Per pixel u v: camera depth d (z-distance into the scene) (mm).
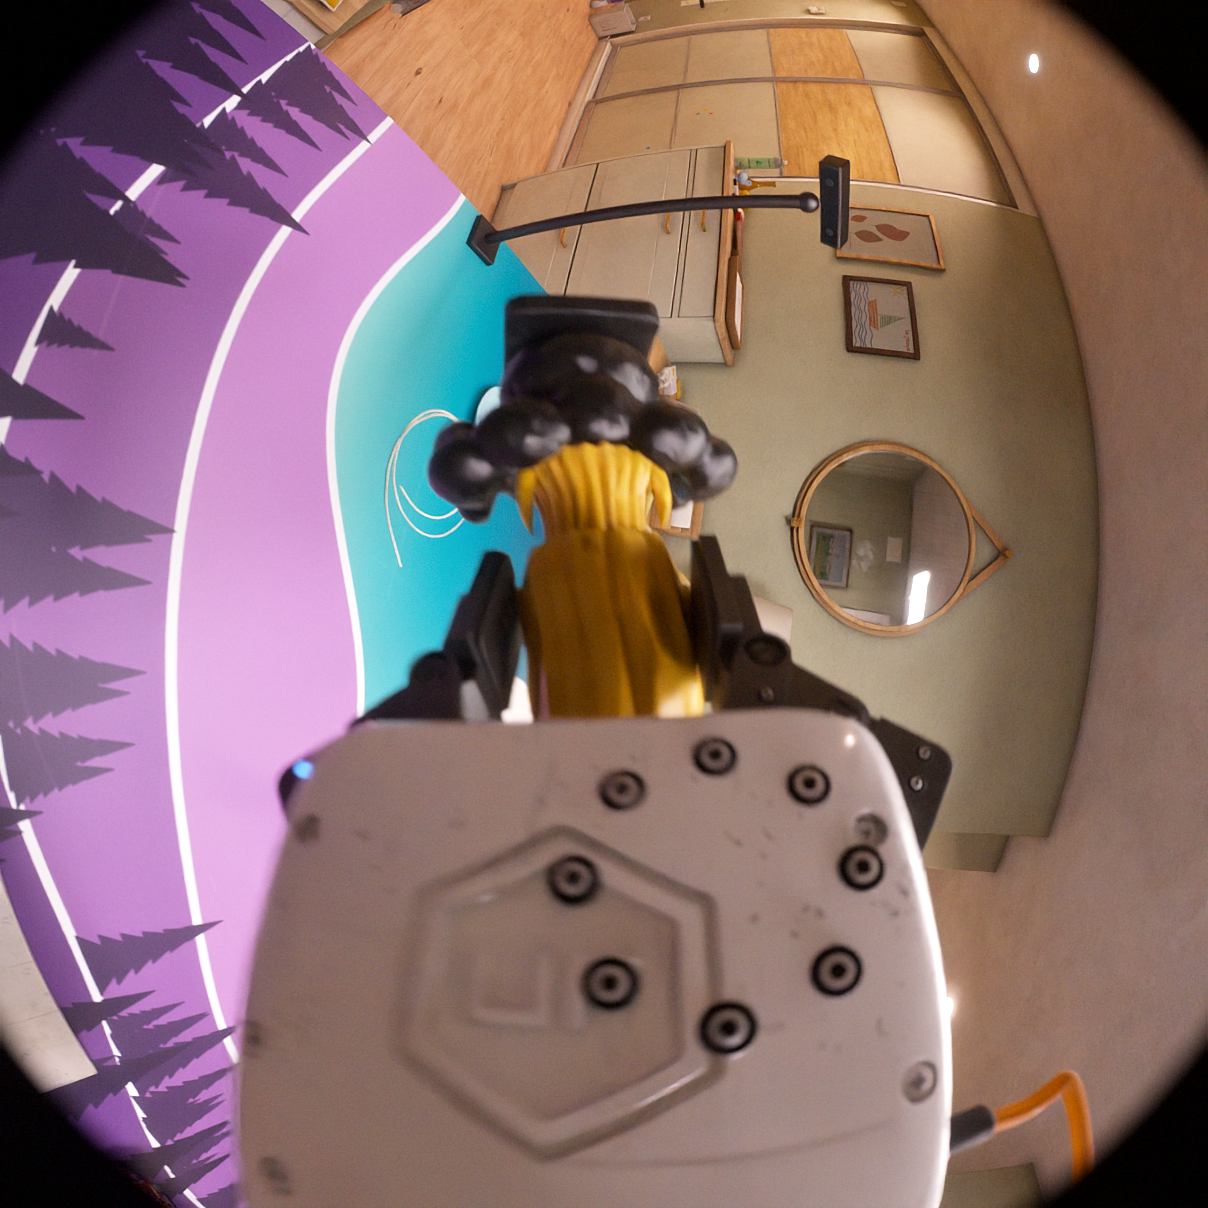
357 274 393
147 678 269
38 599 174
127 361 209
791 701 93
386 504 515
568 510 136
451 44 920
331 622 465
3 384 117
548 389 135
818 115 1275
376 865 54
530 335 148
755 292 1355
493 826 58
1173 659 564
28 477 155
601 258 1287
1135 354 644
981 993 895
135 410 228
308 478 409
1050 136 628
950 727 1097
